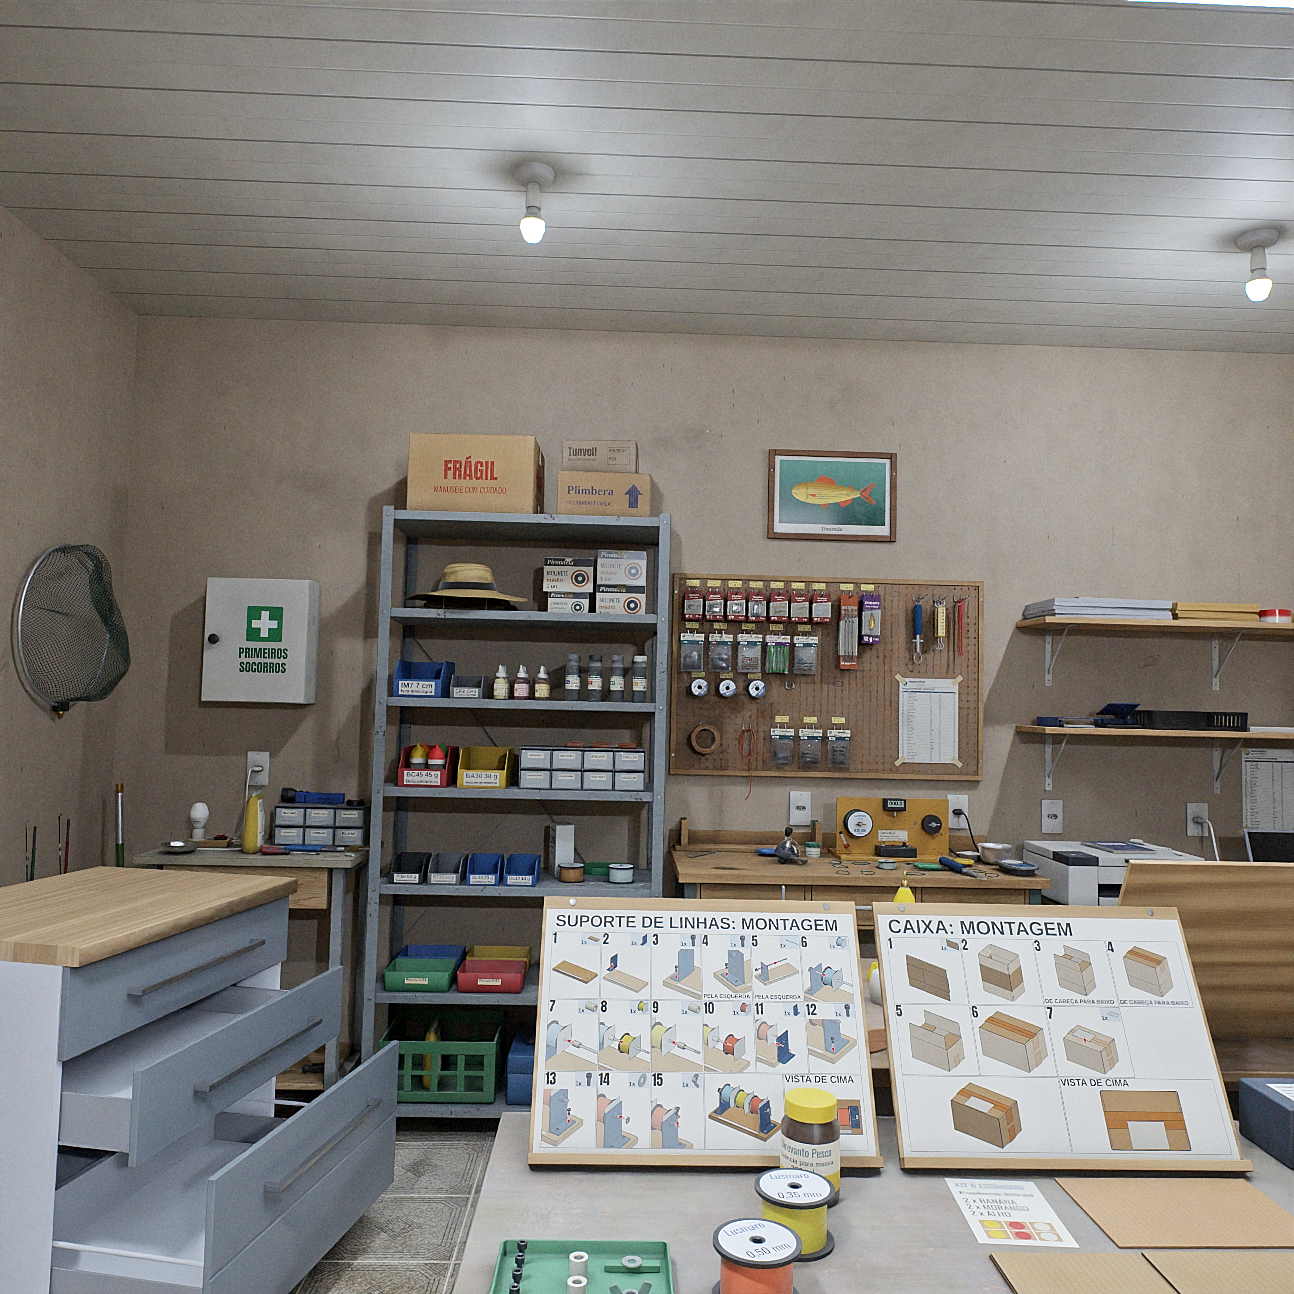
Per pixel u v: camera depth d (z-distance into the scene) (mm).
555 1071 1290
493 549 3641
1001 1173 1251
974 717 3636
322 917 3545
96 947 2005
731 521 3673
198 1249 2171
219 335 3657
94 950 2000
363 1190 2469
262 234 2988
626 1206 1148
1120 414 3742
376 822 3167
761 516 3678
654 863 3186
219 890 2547
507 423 3670
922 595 3656
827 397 3712
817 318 3537
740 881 3042
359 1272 2423
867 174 2571
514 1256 1031
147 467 3620
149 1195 2397
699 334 3711
